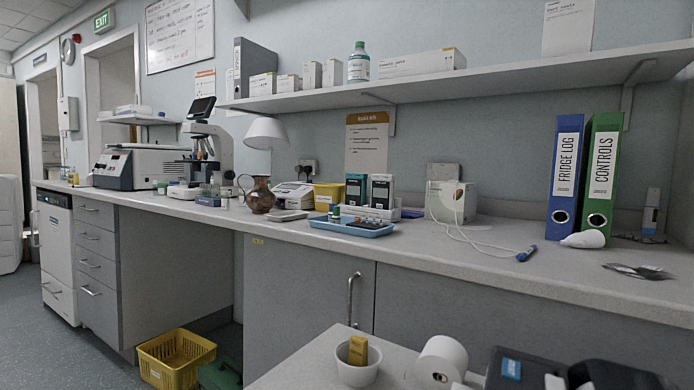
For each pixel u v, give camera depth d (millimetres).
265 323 872
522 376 287
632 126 892
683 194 764
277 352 852
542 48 796
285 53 1599
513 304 524
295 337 810
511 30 1042
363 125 1373
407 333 635
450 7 1144
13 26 3549
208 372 1190
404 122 1269
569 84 910
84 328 1839
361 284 689
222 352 1647
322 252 744
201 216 976
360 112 1379
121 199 1284
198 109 1307
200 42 1981
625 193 910
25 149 4354
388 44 1287
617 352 453
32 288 2366
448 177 1153
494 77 859
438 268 571
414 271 618
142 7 2360
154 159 1576
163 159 1612
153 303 1555
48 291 1819
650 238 786
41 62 3721
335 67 1156
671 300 414
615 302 435
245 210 1049
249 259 892
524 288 496
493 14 1069
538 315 505
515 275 503
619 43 897
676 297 424
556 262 566
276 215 926
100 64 3195
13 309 2040
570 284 465
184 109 2134
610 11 903
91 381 1410
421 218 987
